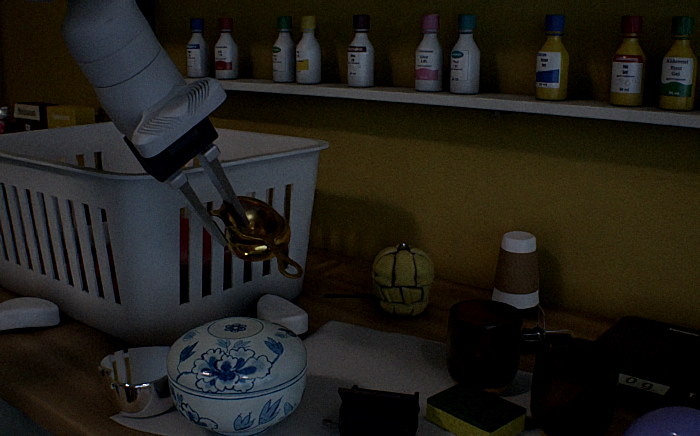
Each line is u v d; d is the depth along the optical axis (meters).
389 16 1.135
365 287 1.118
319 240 1.316
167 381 0.731
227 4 1.350
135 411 0.717
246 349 0.660
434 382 0.810
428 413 0.722
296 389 0.677
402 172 1.176
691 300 0.928
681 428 0.509
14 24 1.857
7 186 0.979
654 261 0.950
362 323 0.978
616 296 0.992
